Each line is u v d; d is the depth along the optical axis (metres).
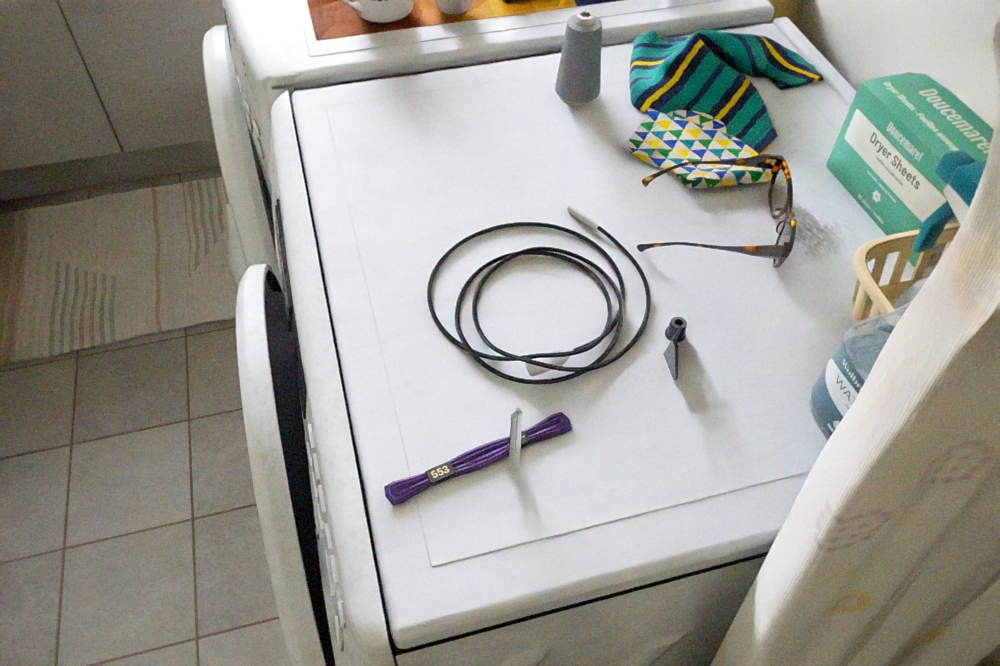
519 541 0.614
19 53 1.915
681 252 0.811
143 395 1.856
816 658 0.652
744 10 1.102
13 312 1.998
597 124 0.943
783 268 0.799
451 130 0.933
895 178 0.797
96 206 2.240
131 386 1.871
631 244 0.818
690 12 1.094
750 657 0.610
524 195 0.863
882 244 0.723
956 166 0.500
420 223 0.834
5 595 1.558
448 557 0.605
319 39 1.038
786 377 0.714
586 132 0.933
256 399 0.794
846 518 0.448
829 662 0.654
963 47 0.976
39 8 1.850
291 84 0.999
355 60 1.012
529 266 0.797
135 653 1.494
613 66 1.019
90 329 1.964
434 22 1.067
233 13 1.086
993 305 0.328
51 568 1.593
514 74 1.007
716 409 0.692
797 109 0.966
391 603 0.585
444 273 0.789
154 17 1.934
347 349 0.730
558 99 0.973
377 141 0.918
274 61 1.008
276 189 0.938
